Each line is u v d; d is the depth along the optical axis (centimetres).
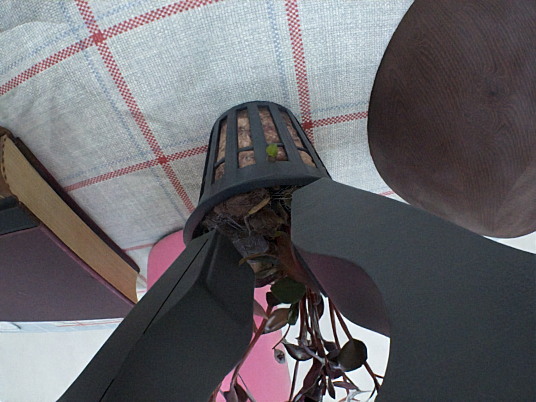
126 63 9.4
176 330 6.2
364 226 5.1
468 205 11.5
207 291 6.7
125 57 9.2
